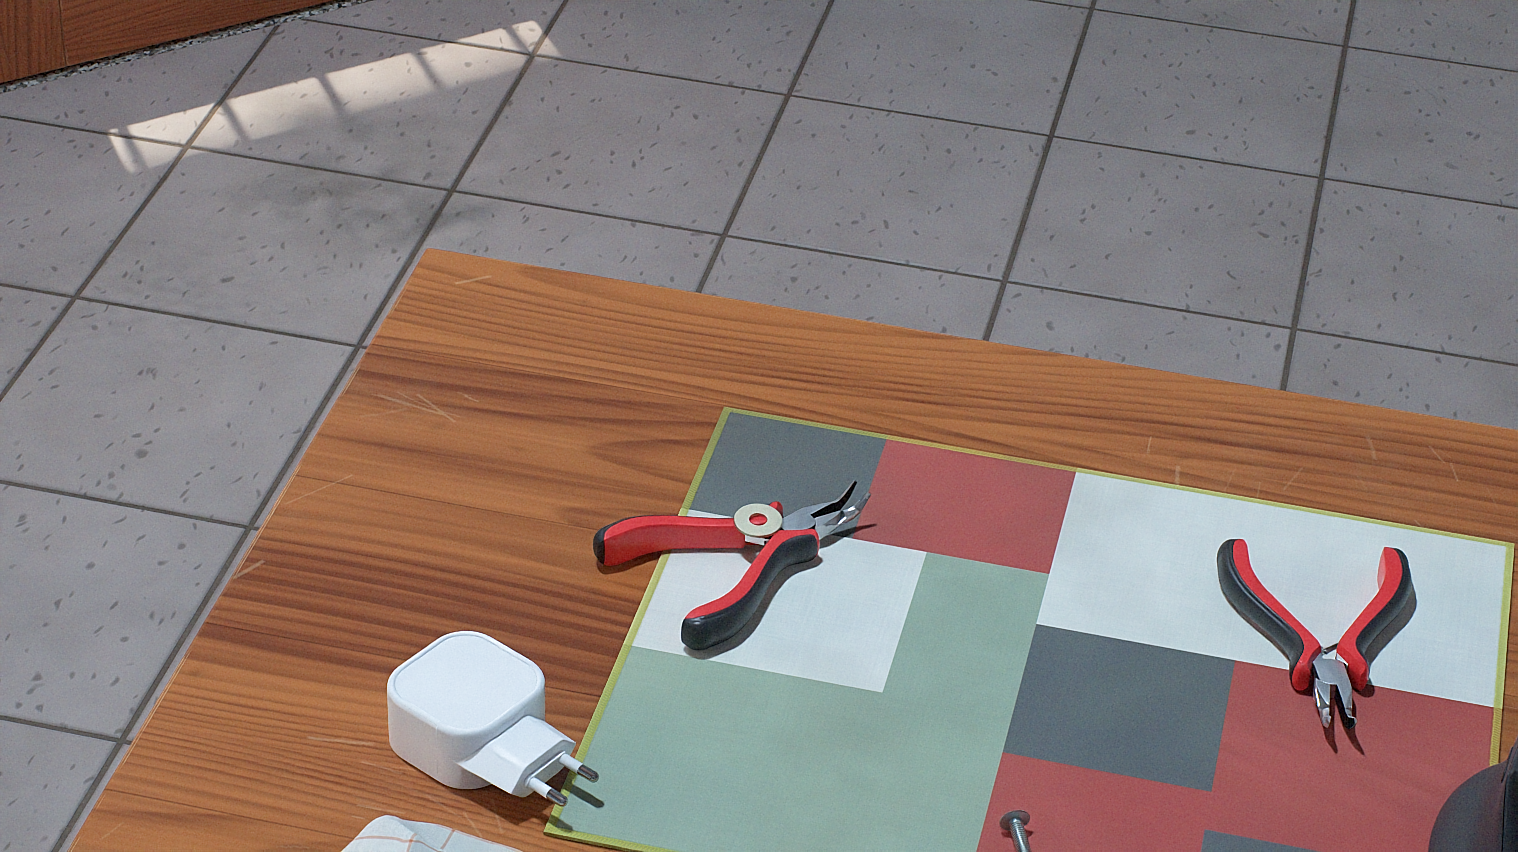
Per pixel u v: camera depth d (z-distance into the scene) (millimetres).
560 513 1453
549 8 3686
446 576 1413
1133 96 3575
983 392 1542
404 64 3570
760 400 1529
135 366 3086
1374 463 1508
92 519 2893
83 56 3525
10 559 2843
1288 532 1458
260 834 1278
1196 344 3186
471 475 1473
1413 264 3319
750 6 3708
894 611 1402
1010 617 1402
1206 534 1455
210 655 1365
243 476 2953
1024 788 1313
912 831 1290
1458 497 1489
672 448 1496
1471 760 1338
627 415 1516
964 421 1522
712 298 1598
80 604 2796
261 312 3168
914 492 1472
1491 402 3125
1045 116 3533
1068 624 1399
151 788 1297
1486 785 1298
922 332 1581
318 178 3372
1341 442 1520
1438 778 1328
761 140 3469
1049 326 3201
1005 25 3695
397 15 3659
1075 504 1469
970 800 1306
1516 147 3517
